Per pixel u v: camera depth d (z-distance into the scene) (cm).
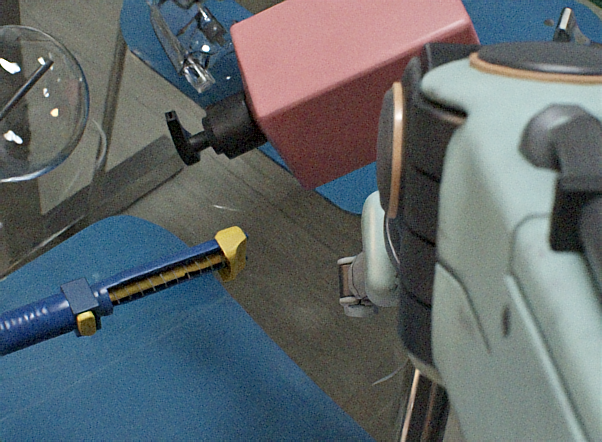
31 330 61.3
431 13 64.9
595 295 13.9
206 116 70.8
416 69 25.7
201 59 76.2
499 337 16.1
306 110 65.8
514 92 19.2
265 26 68.8
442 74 20.7
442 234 19.4
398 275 36.2
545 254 14.9
